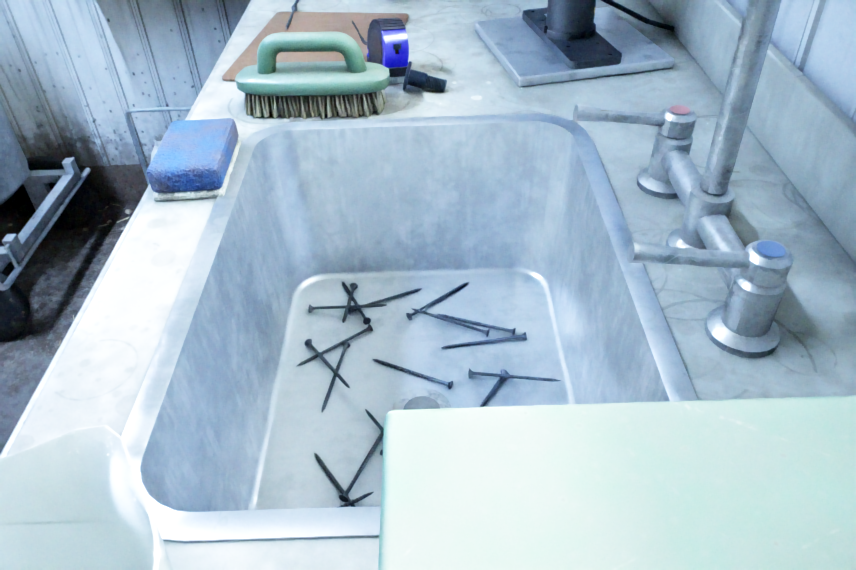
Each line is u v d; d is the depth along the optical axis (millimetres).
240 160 739
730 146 527
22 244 1772
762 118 729
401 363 788
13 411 1662
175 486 494
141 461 446
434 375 772
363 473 676
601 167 706
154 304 567
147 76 2087
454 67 917
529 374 769
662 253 466
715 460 190
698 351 508
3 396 1700
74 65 2062
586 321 692
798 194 662
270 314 774
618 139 755
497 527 177
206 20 1984
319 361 794
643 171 686
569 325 765
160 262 610
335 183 832
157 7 1958
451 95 852
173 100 2137
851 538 172
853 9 604
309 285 899
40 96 2117
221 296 620
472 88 865
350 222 864
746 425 199
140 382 501
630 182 687
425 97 850
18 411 1662
